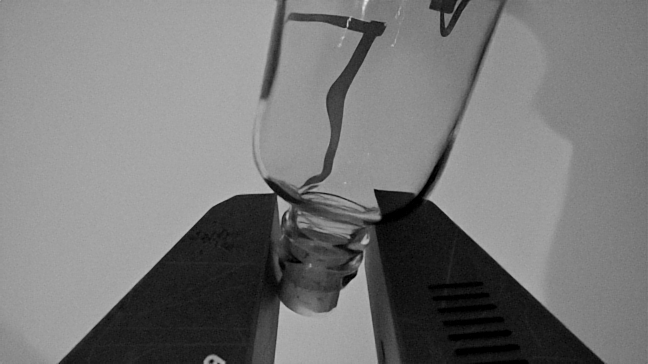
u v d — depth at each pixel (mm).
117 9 368
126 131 324
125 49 352
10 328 271
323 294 92
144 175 310
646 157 315
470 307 70
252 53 351
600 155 316
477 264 79
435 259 81
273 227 93
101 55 350
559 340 65
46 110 331
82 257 288
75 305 276
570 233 294
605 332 270
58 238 293
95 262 286
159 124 326
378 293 86
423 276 77
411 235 87
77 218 298
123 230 295
